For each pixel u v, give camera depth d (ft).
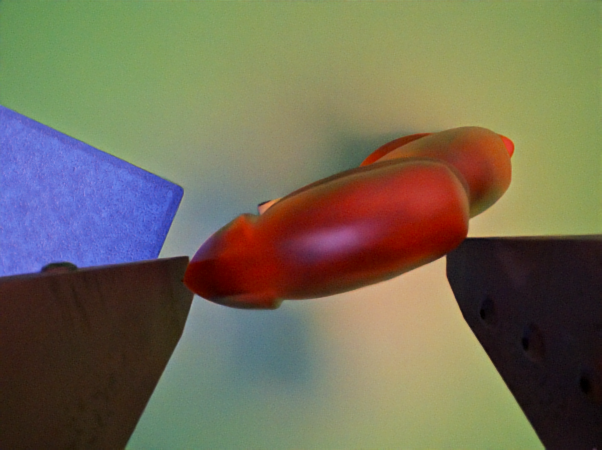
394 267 0.251
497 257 0.269
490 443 0.854
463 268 0.320
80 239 0.867
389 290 0.842
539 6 0.780
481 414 0.850
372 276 0.255
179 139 0.845
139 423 0.898
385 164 0.306
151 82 0.840
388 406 0.860
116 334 0.257
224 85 0.831
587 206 0.805
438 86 0.806
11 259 0.881
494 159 0.417
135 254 0.862
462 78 0.802
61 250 0.872
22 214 0.871
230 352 0.872
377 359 0.854
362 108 0.819
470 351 0.841
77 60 0.846
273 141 0.834
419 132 0.815
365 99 0.817
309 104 0.824
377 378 0.857
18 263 0.881
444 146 0.404
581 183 0.802
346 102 0.820
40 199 0.866
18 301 0.185
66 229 0.867
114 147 0.854
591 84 0.786
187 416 0.889
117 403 0.253
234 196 0.847
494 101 0.802
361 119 0.820
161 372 0.306
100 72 0.845
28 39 0.849
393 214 0.242
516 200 0.813
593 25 0.776
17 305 0.184
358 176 0.264
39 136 0.856
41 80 0.854
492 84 0.799
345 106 0.820
